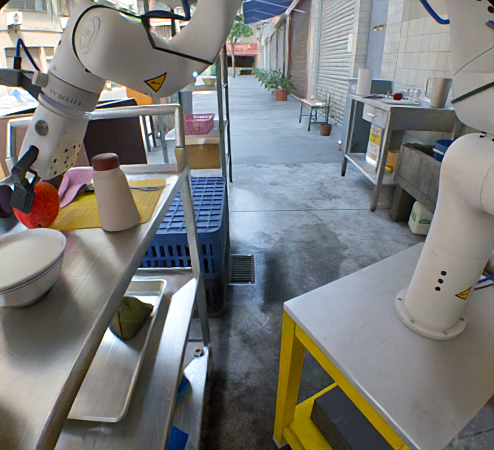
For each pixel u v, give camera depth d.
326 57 5.858
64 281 0.336
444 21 0.270
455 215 0.372
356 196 2.527
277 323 1.314
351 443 0.594
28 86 0.353
